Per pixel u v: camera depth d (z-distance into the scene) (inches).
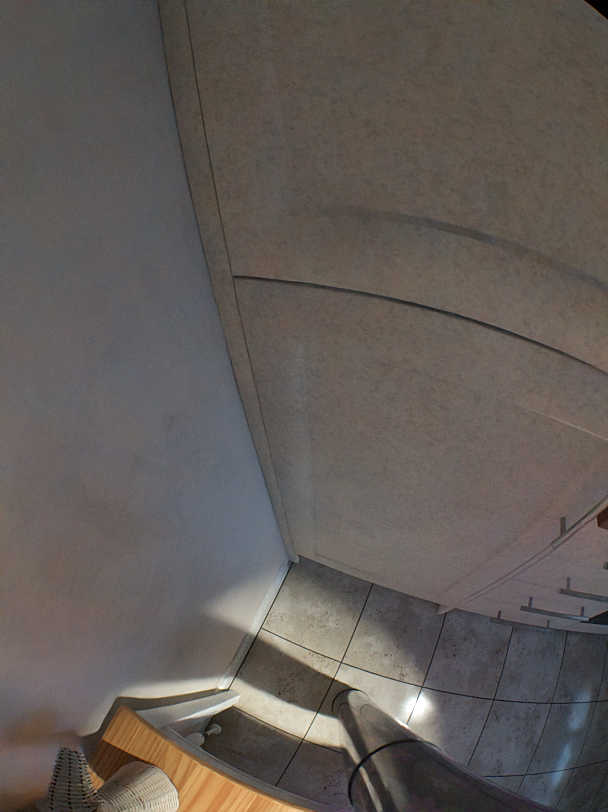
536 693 25.70
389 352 13.28
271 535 35.68
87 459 10.85
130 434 12.89
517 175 5.91
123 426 12.39
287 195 10.17
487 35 2.65
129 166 8.15
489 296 9.27
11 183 4.61
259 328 15.71
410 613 39.72
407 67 4.88
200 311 15.04
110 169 7.53
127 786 7.39
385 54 4.76
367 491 22.69
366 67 5.38
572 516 13.86
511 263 7.98
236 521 25.73
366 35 4.37
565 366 9.11
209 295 15.28
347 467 21.59
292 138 8.32
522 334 9.46
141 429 13.48
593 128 2.95
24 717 6.70
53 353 8.38
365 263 10.83
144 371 12.76
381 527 25.93
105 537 12.46
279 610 42.49
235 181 10.21
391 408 15.90
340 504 26.04
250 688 34.93
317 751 27.87
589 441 10.54
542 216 6.34
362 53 4.99
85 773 5.96
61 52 2.86
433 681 32.31
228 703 29.09
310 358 16.01
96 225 8.16
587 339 7.82
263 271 13.07
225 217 11.67
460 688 30.54
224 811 8.53
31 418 8.10
